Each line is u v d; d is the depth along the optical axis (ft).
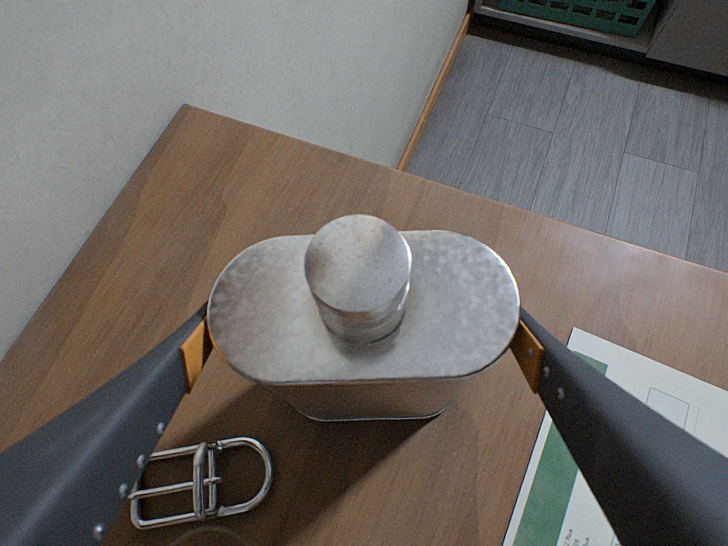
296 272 0.463
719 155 4.056
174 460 0.771
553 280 0.873
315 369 0.424
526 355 0.432
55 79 0.781
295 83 1.612
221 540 0.723
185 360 0.402
